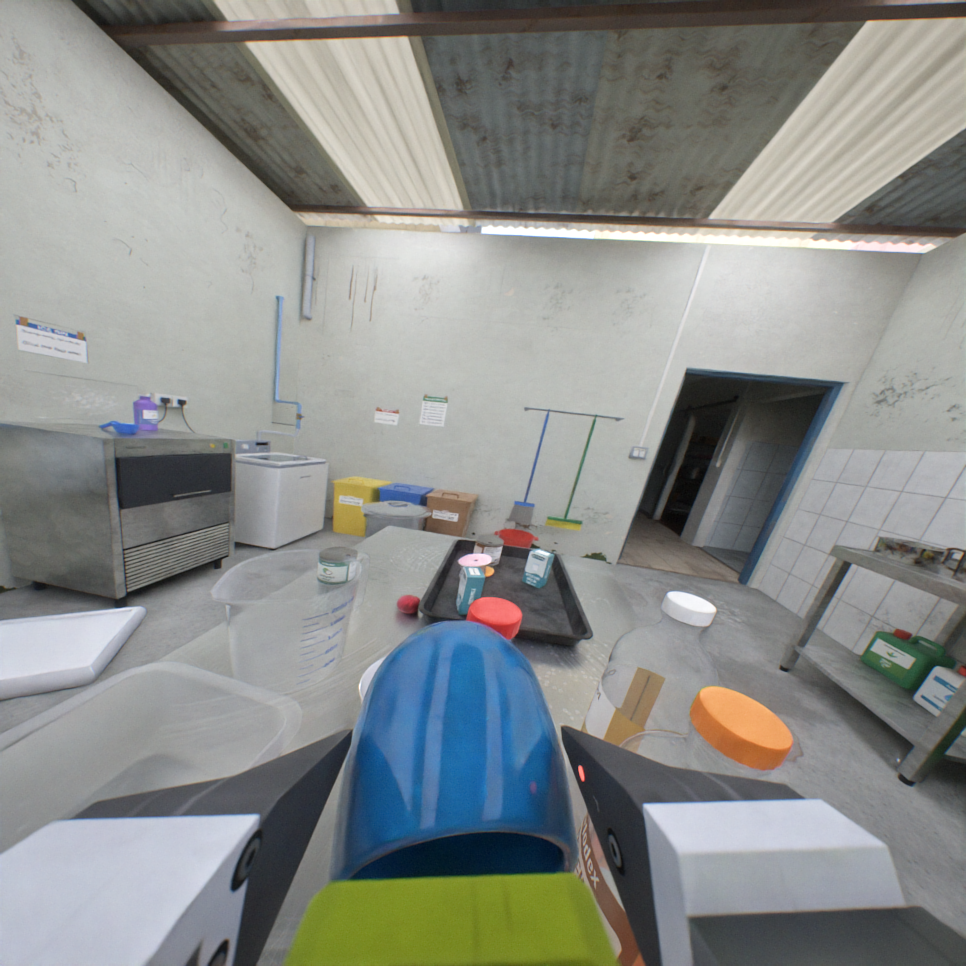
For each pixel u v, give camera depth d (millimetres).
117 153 1462
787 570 2401
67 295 1423
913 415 1850
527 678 138
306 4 1202
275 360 2571
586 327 2403
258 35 1292
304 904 226
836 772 1076
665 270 2248
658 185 1843
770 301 2197
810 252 2105
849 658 1494
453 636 150
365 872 102
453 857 117
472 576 583
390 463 2890
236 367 2266
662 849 59
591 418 2542
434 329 2575
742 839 58
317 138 1804
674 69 1268
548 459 2666
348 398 2815
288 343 2651
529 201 2114
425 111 1566
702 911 53
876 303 2112
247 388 2390
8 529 1390
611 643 577
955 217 1830
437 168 1926
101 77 1364
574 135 1612
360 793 97
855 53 1159
